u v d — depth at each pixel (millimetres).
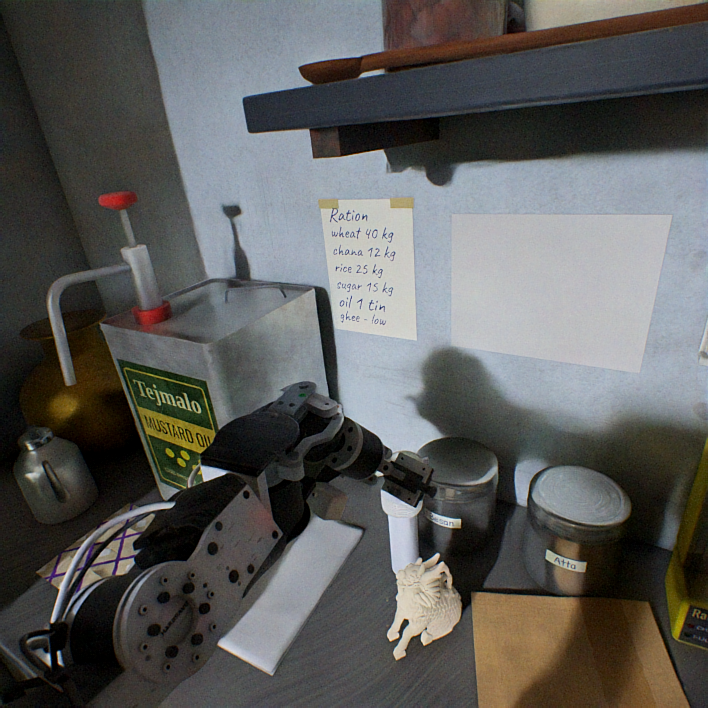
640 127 472
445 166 587
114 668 225
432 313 686
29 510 846
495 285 619
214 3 652
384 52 355
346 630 589
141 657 226
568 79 284
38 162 973
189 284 941
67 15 799
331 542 713
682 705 479
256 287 731
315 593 636
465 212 599
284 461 364
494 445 731
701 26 246
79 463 818
